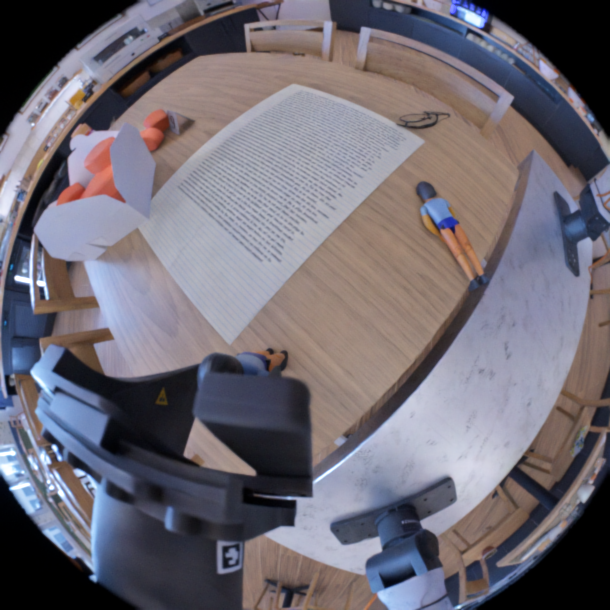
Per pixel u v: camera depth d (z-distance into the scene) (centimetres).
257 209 27.5
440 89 32.3
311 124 28.2
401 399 25.9
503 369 22.2
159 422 9.0
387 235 25.2
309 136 28.0
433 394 23.6
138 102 41.1
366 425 28.2
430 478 22.0
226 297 26.8
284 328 25.7
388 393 93.1
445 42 71.2
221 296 26.9
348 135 27.2
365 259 25.3
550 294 21.5
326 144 27.4
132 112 40.1
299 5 74.1
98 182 18.6
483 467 20.6
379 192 25.8
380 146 26.4
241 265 27.0
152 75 73.1
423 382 24.0
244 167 28.6
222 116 31.2
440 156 25.2
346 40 127.7
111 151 16.0
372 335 24.4
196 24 41.6
